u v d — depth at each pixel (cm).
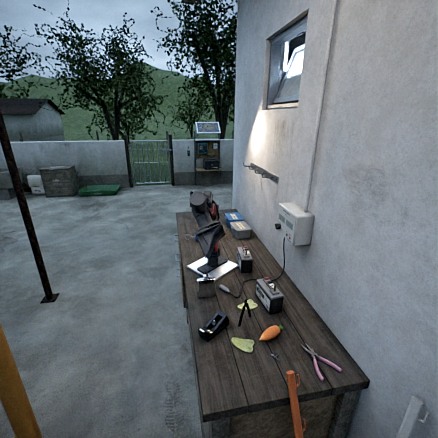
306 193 117.2
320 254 114.4
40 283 280.9
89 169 619.2
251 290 134.9
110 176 634.3
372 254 84.6
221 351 100.0
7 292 266.6
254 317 116.9
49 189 567.4
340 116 95.2
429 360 67.9
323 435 103.0
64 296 260.9
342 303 101.7
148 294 264.2
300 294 132.1
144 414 158.6
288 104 139.9
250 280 143.1
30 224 226.6
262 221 183.2
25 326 223.9
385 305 80.9
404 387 76.1
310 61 111.5
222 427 84.7
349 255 95.7
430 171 64.1
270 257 166.4
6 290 269.6
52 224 432.2
